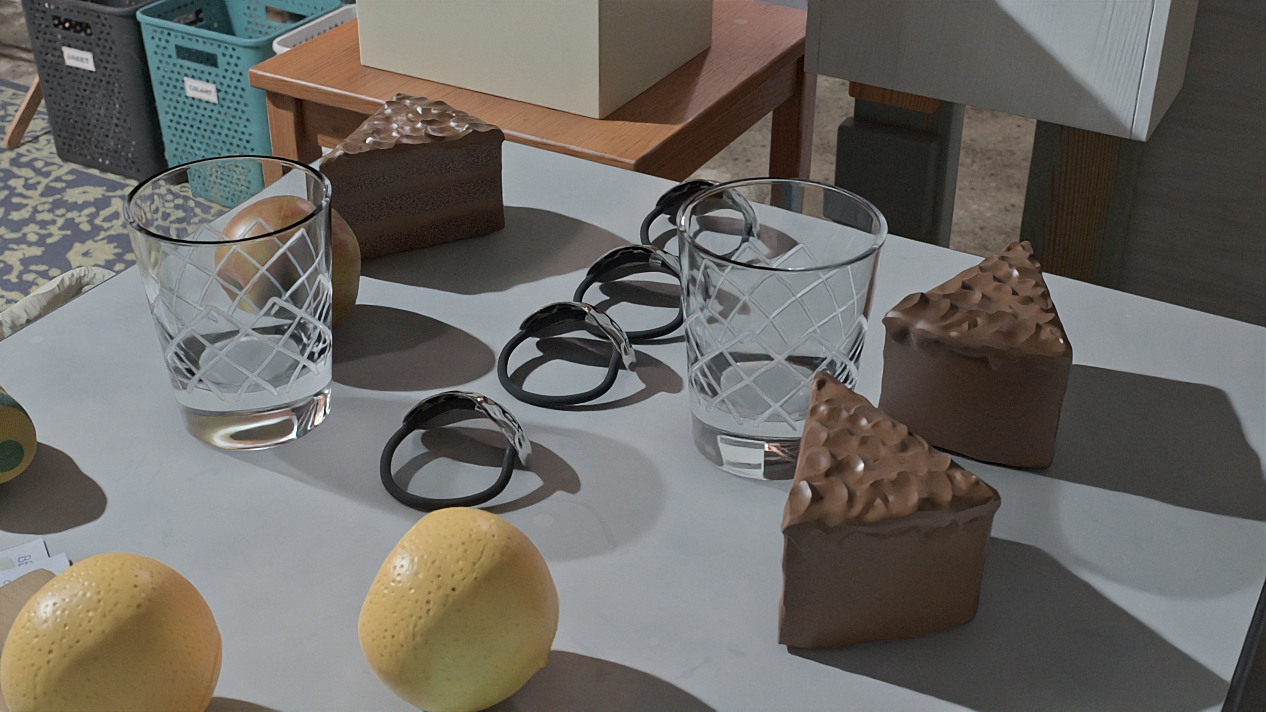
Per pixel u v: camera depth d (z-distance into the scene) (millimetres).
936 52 1182
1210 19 1301
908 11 1177
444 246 895
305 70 1231
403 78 1218
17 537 666
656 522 679
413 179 865
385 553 659
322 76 1221
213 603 631
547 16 1132
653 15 1179
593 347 802
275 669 599
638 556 659
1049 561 659
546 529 674
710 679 597
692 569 652
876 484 590
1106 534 675
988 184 2749
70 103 2693
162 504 687
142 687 518
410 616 537
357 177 849
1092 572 653
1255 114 1318
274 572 648
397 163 855
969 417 709
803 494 586
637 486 701
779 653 609
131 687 517
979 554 603
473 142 871
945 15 1164
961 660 607
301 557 657
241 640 613
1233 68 1310
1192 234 1394
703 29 1262
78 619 517
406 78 1219
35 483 699
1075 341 812
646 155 1103
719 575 649
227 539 666
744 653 609
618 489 699
